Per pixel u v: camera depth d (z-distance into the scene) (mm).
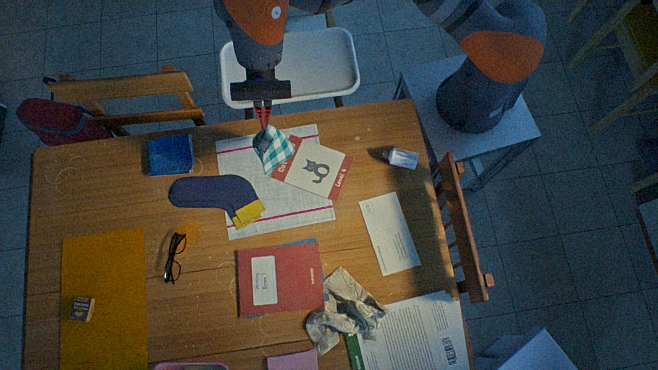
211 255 1233
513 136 1475
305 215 1268
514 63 1092
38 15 2373
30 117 1732
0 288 1931
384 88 2243
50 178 1299
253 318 1183
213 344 1162
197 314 1185
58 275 1213
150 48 2309
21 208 2043
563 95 2238
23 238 2000
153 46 2313
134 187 1292
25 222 2023
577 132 2176
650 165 2105
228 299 1197
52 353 1151
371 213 1270
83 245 1236
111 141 1336
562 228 2028
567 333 1887
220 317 1183
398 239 1248
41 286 1204
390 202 1281
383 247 1241
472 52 1128
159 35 2334
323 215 1269
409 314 1181
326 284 1200
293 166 1309
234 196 1277
